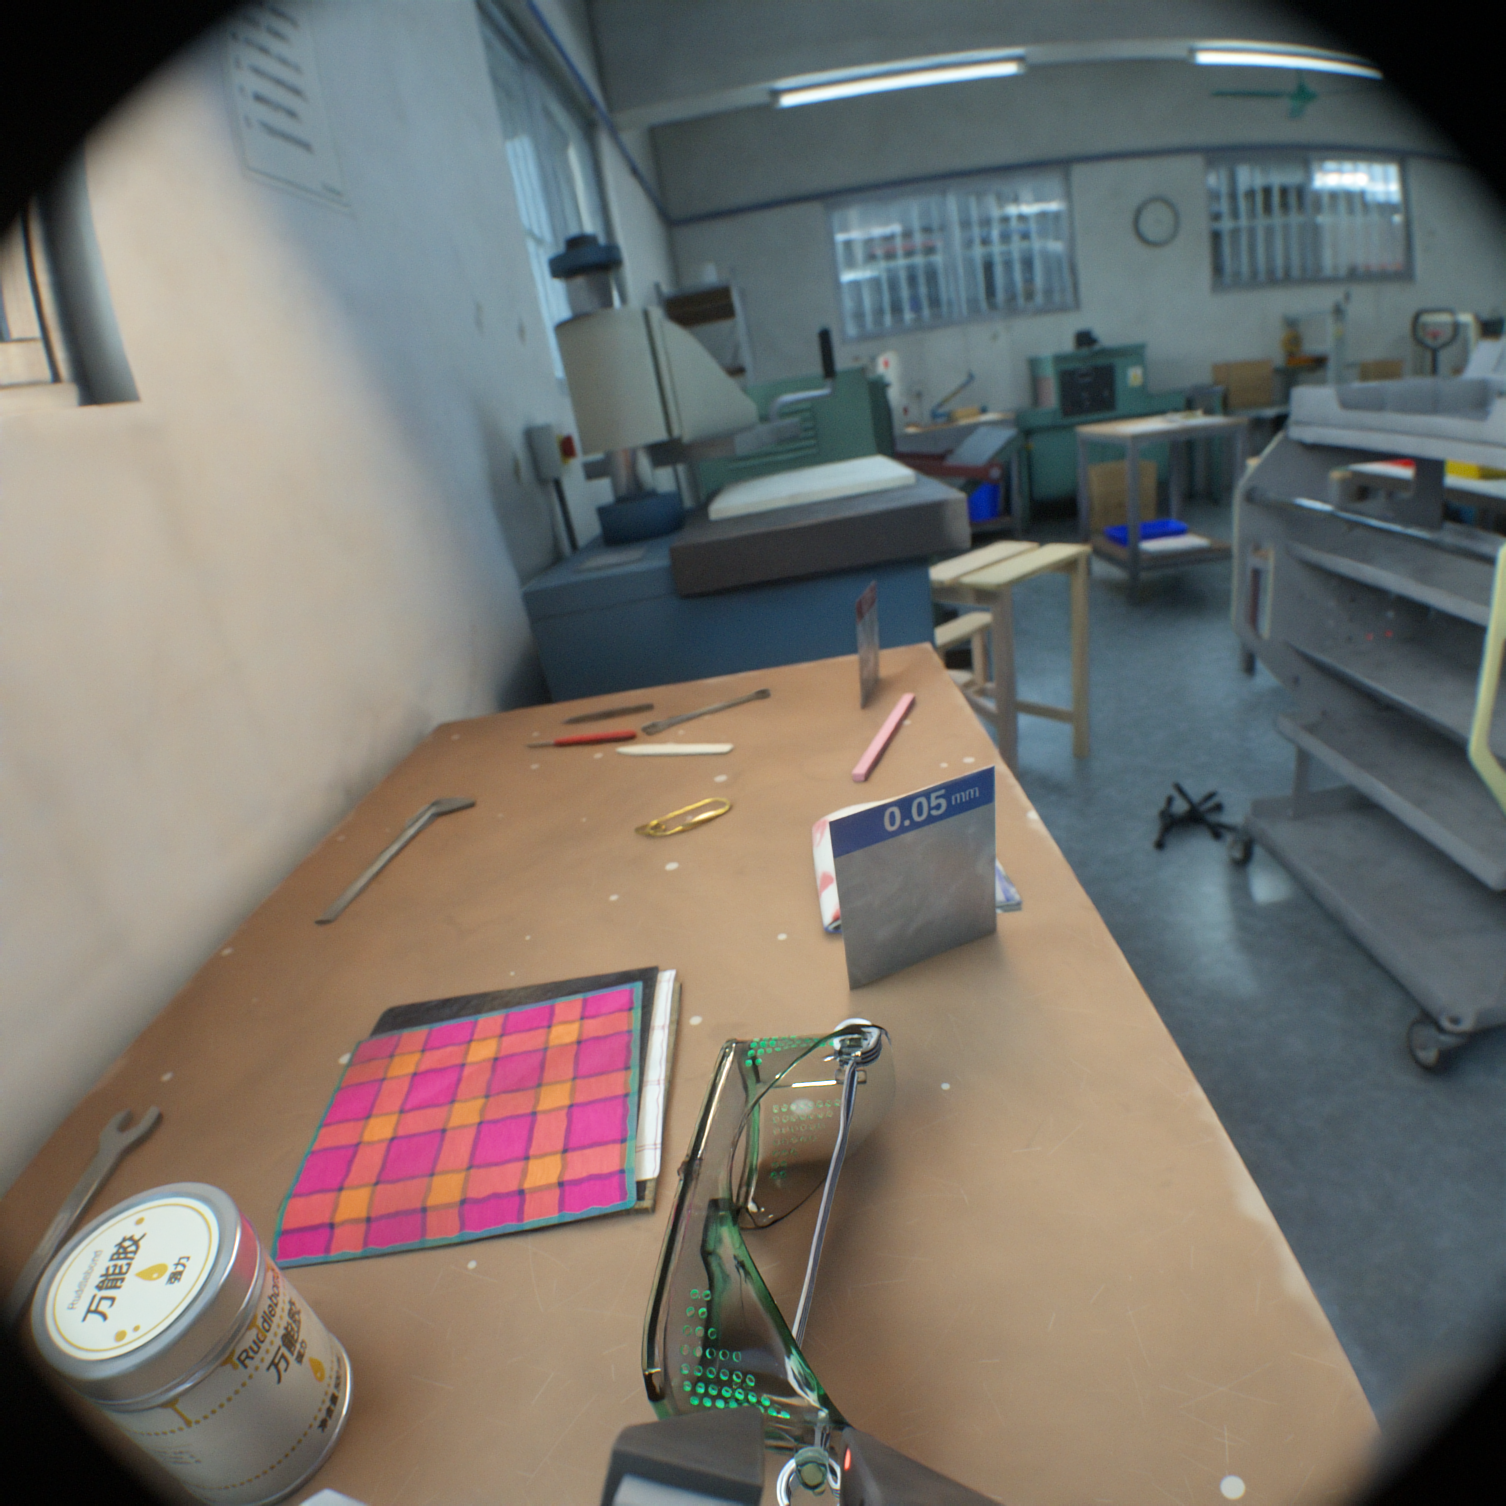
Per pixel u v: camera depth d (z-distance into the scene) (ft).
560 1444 0.914
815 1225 1.150
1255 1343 0.874
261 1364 0.849
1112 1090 1.268
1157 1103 1.227
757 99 11.957
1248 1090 4.204
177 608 2.277
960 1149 1.224
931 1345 0.962
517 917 2.069
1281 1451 0.756
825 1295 1.049
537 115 8.232
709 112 12.186
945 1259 1.065
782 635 4.245
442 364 4.472
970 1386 0.907
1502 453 2.994
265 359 2.815
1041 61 11.662
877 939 1.572
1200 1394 0.838
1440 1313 2.891
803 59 11.185
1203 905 5.690
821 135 17.159
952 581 7.101
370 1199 1.270
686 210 17.877
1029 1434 0.843
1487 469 5.291
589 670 4.339
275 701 2.701
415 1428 0.947
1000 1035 1.423
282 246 2.957
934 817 1.499
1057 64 16.332
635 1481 0.395
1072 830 6.906
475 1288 1.133
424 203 4.409
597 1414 0.944
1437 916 4.500
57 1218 1.299
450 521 4.348
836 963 1.683
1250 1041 4.504
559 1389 0.980
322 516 3.118
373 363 3.658
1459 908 4.514
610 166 11.155
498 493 5.135
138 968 1.961
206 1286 0.815
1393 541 4.862
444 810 2.756
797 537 3.938
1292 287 18.299
